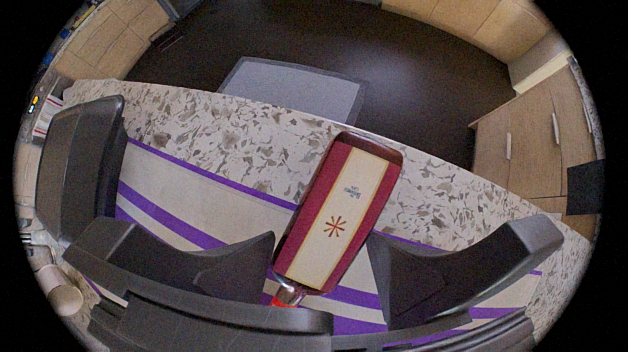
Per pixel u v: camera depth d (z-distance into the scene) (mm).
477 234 142
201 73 1269
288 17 1329
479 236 141
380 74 1167
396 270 77
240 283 76
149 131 182
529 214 138
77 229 100
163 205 165
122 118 135
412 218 150
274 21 1328
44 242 175
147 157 175
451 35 1224
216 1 1506
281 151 166
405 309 62
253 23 1343
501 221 141
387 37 1230
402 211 152
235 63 1258
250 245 91
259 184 163
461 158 1041
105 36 841
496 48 1022
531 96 492
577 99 225
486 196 147
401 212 152
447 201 150
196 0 1410
